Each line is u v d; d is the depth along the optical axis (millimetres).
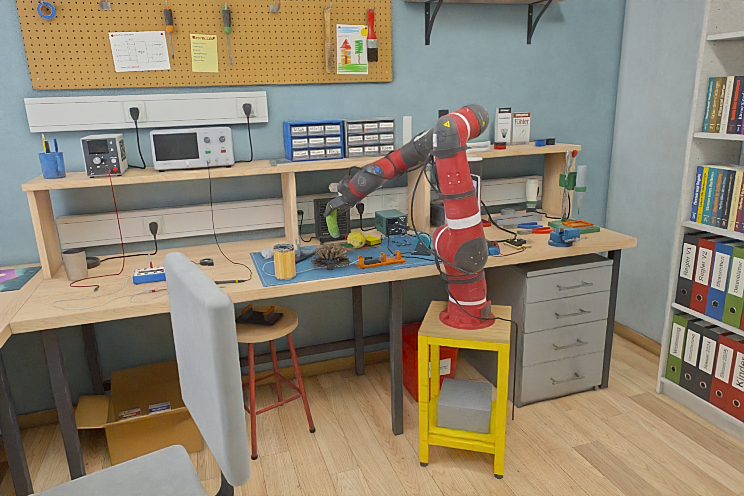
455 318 1975
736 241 2198
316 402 2543
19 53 2073
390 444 2220
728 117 2085
